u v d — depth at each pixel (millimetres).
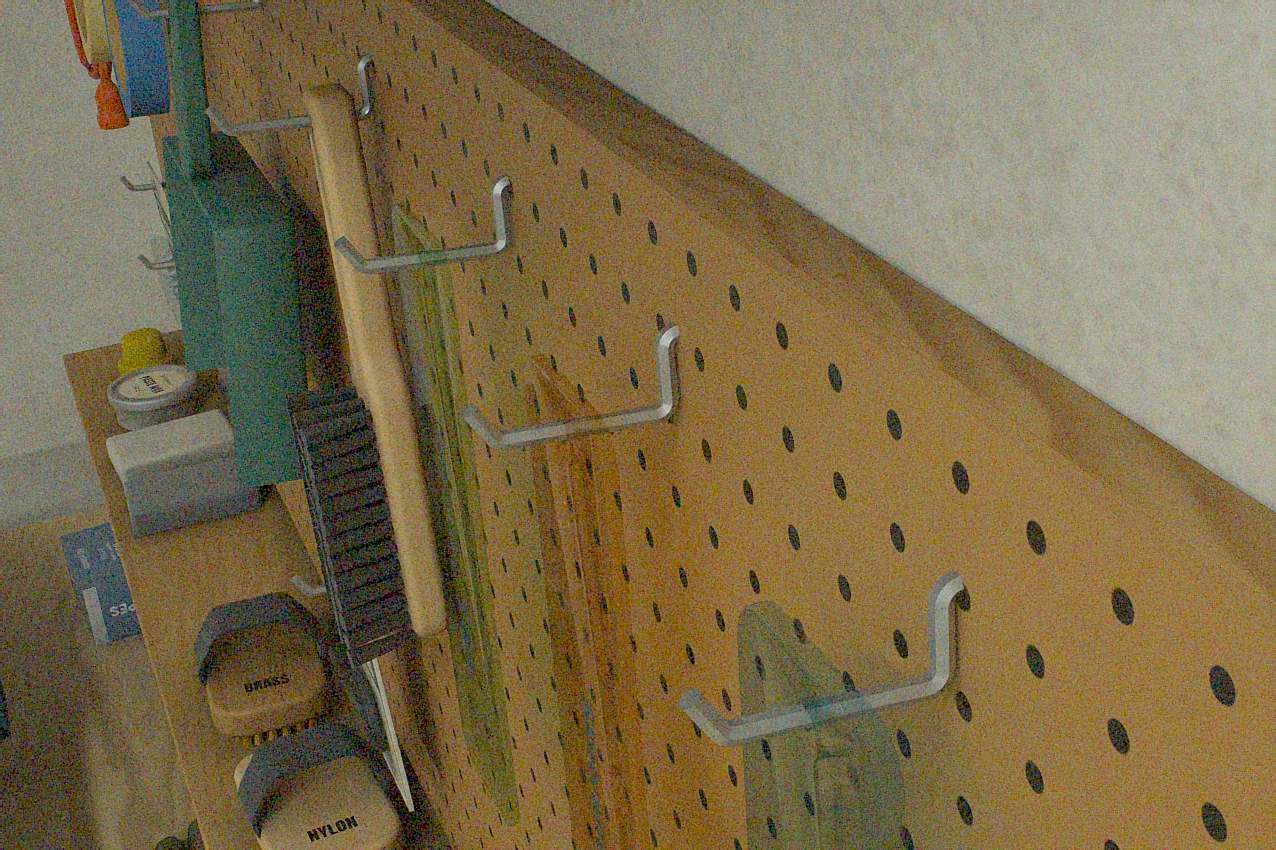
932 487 355
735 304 429
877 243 407
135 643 1696
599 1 541
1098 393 337
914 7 367
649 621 559
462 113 625
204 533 1440
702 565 498
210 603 1344
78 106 1892
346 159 745
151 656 1287
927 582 367
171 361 1717
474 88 603
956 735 371
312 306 1050
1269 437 292
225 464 1495
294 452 958
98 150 1916
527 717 761
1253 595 272
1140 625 296
